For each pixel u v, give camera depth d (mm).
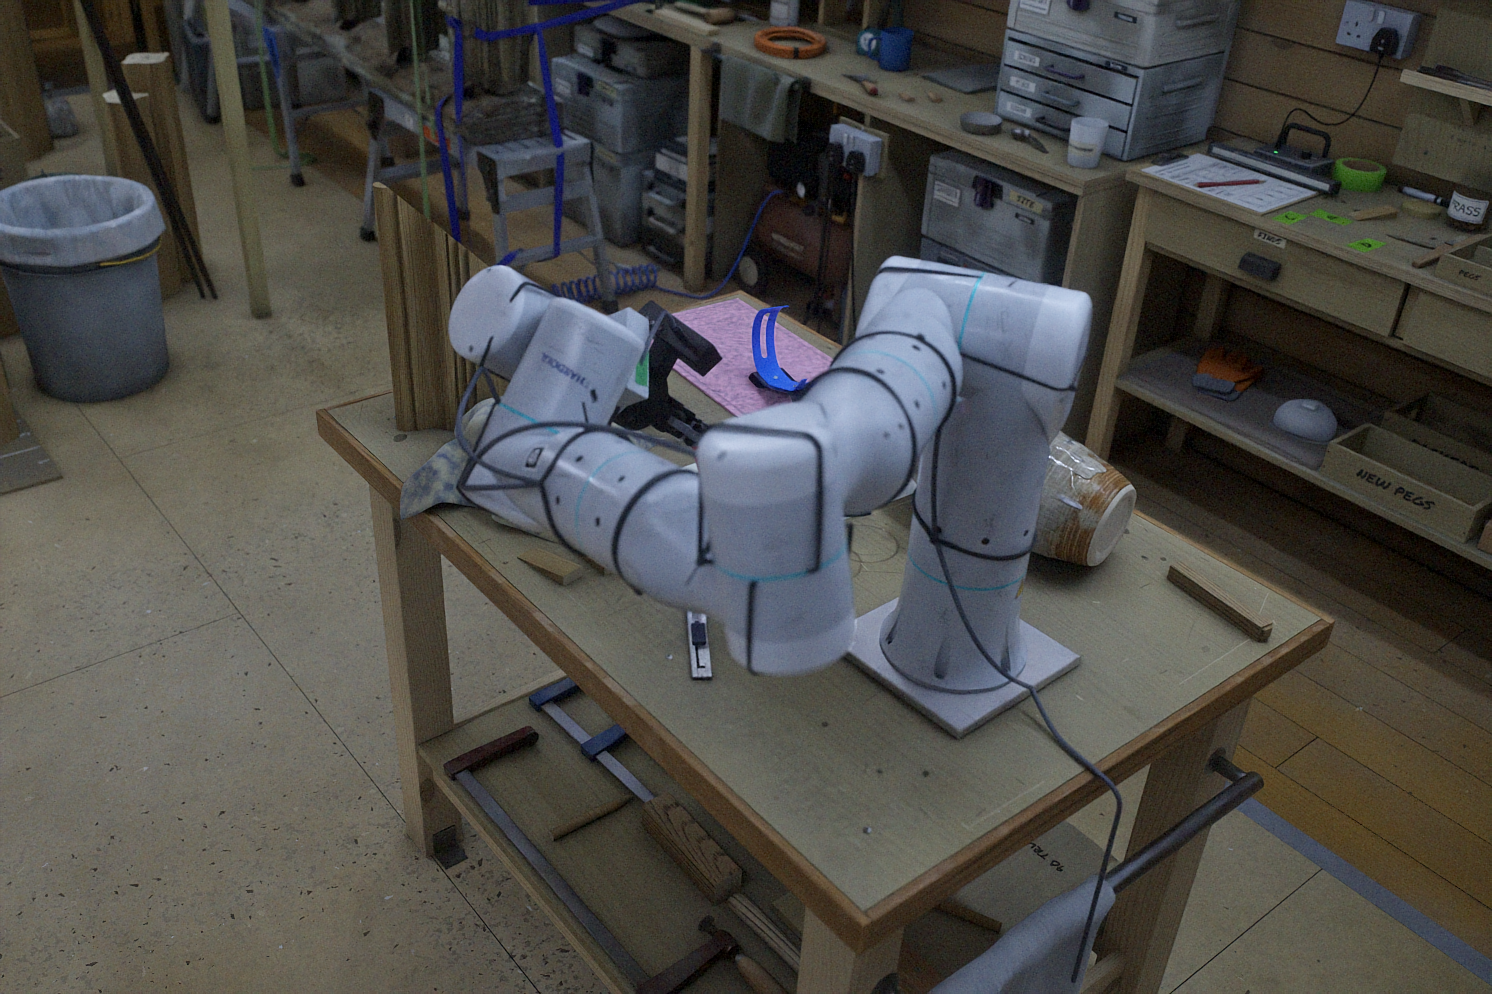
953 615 1407
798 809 1301
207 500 3133
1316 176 2851
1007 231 3308
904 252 3732
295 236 4453
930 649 1435
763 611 993
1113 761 1378
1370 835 2421
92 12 3363
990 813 1309
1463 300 2470
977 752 1379
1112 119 3054
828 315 4141
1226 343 3363
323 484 3214
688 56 4364
